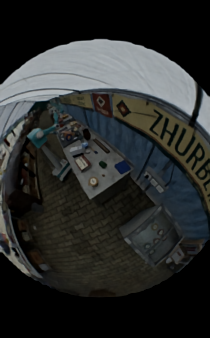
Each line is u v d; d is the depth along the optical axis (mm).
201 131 192
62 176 1938
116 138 1468
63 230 1356
